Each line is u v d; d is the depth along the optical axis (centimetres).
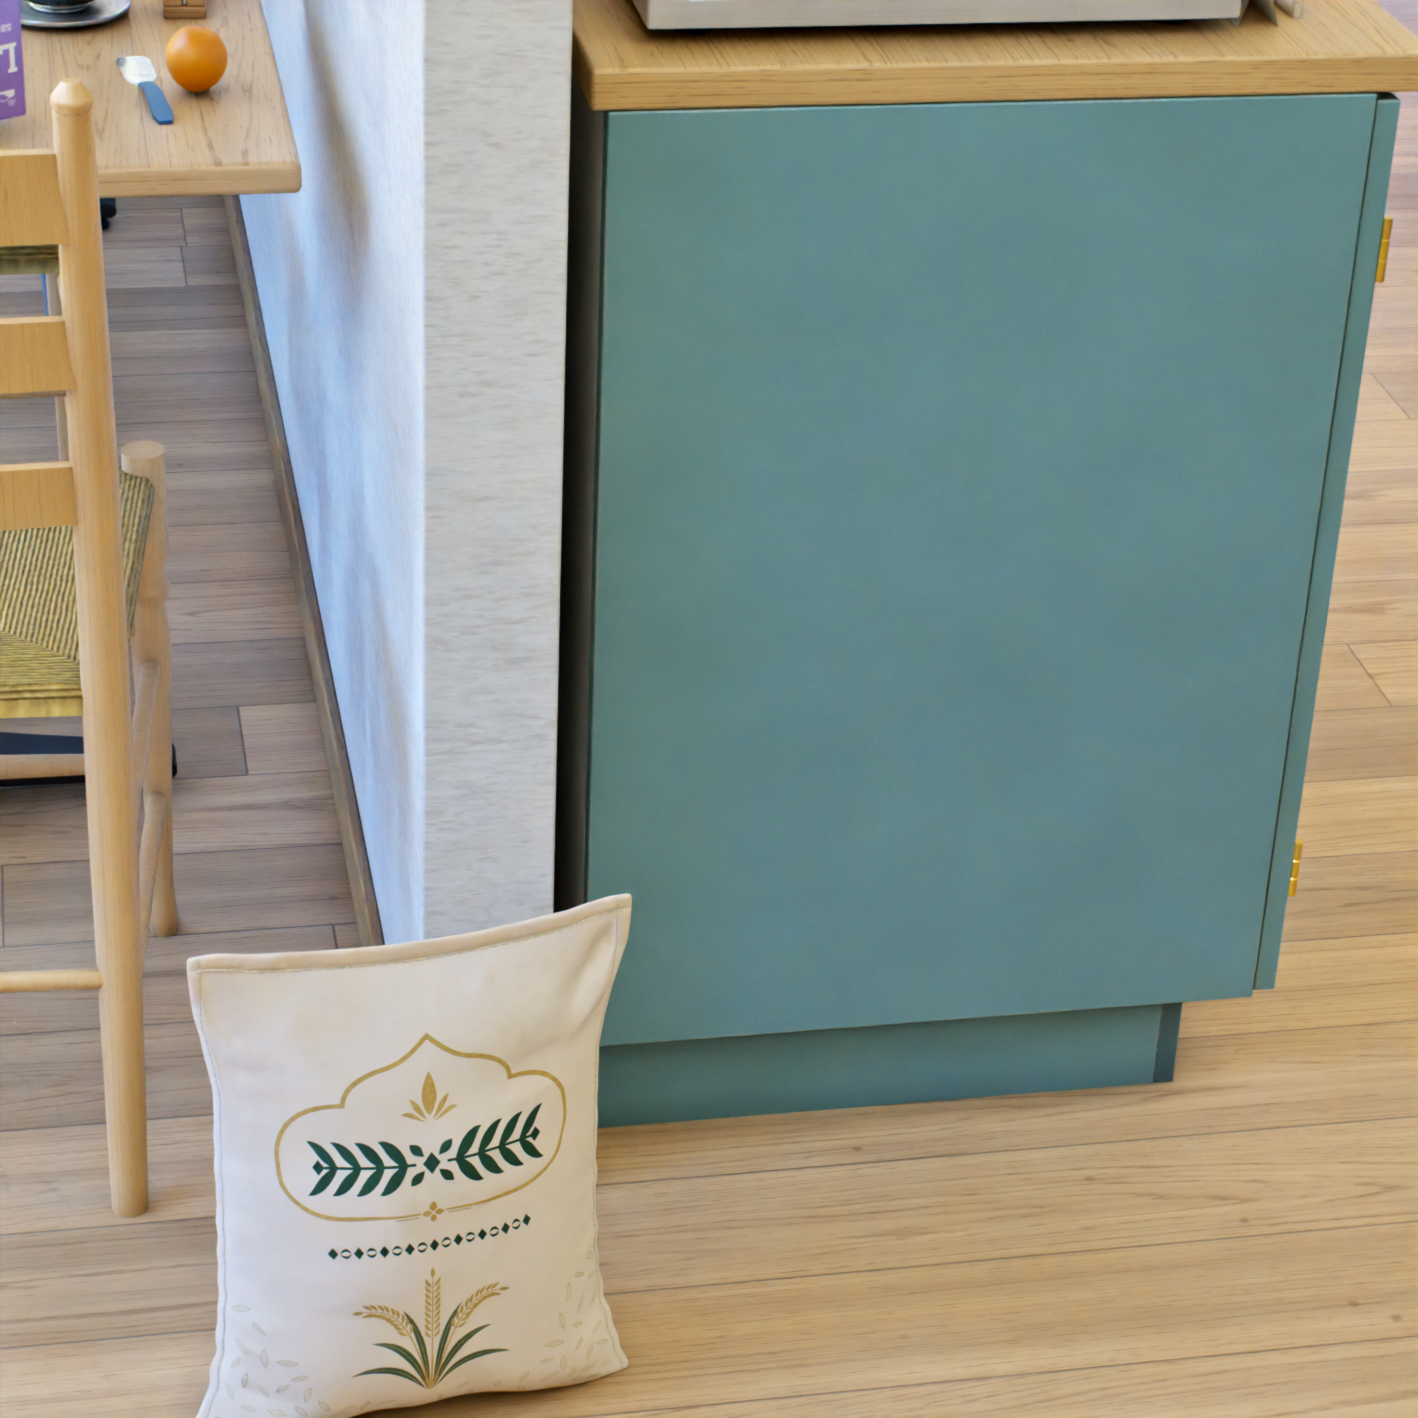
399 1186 235.4
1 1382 249.7
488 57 227.3
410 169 237.1
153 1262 262.4
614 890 265.6
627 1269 264.2
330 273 308.3
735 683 258.8
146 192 259.5
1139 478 257.0
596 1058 241.8
